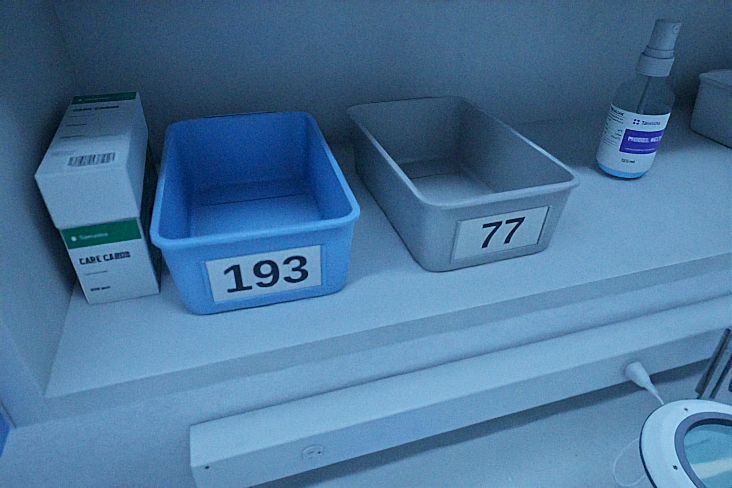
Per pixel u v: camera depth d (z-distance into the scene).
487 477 0.836
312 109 0.489
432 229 0.315
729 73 0.547
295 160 0.442
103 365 0.270
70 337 0.286
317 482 0.824
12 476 0.664
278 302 0.312
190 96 0.449
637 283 0.353
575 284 0.333
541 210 0.331
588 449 0.881
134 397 0.269
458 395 0.749
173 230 0.312
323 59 0.466
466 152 0.462
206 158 0.421
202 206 0.404
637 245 0.372
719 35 0.590
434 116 0.465
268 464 0.697
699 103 0.539
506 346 0.841
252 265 0.285
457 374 0.781
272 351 0.282
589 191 0.440
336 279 0.312
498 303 0.319
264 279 0.294
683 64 0.598
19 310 0.240
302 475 0.834
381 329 0.299
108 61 0.414
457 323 0.317
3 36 0.276
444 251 0.326
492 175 0.425
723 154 0.509
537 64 0.538
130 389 0.265
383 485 0.822
